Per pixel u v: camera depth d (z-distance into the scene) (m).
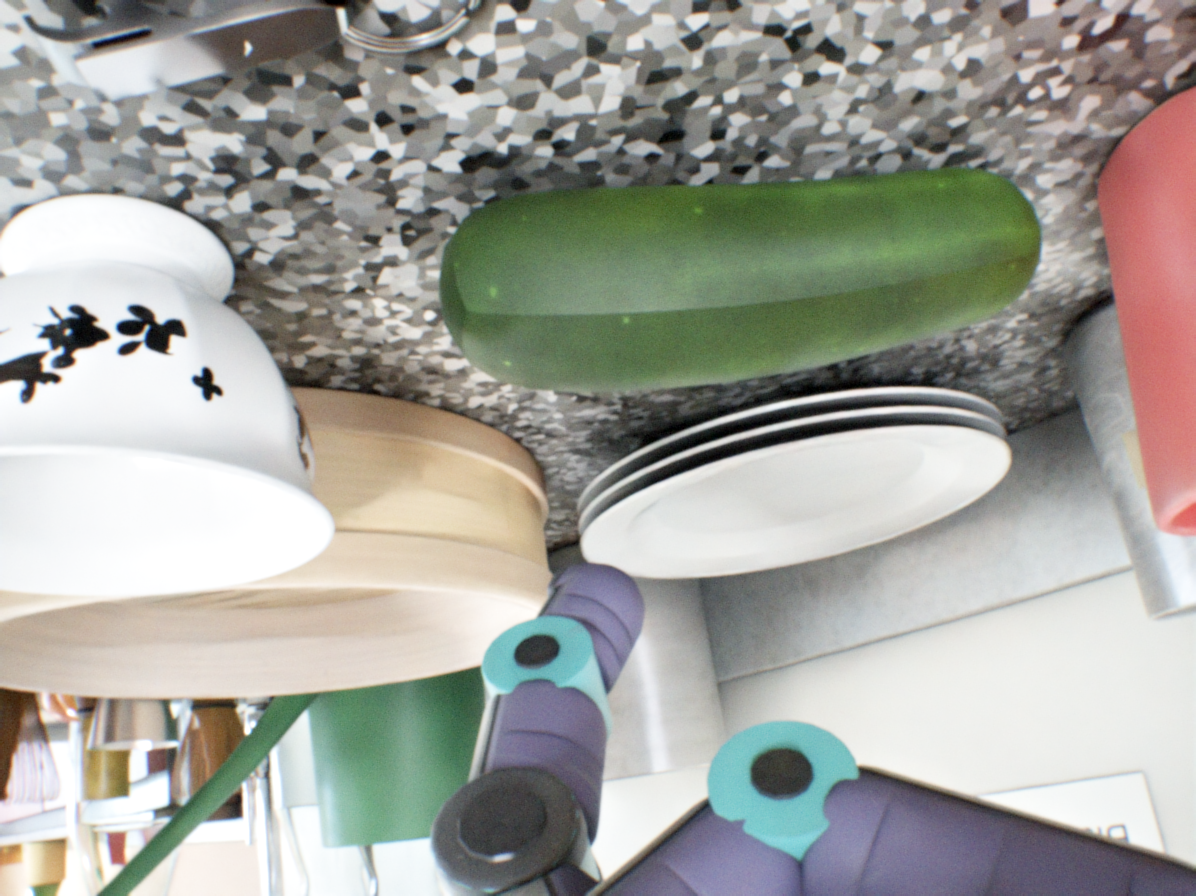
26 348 0.145
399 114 0.176
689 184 0.212
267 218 0.199
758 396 0.342
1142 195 0.203
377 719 0.527
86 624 0.408
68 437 0.139
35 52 0.144
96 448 0.139
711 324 0.186
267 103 0.166
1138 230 0.204
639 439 0.366
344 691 0.535
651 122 0.189
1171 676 0.368
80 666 0.399
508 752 0.104
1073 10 0.170
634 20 0.161
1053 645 0.410
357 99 0.170
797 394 0.340
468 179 0.199
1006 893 0.068
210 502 0.227
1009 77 0.188
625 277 0.183
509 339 0.189
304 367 0.268
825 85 0.185
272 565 0.219
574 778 0.102
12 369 0.143
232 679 0.457
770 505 0.413
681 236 0.184
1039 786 0.404
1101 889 0.066
